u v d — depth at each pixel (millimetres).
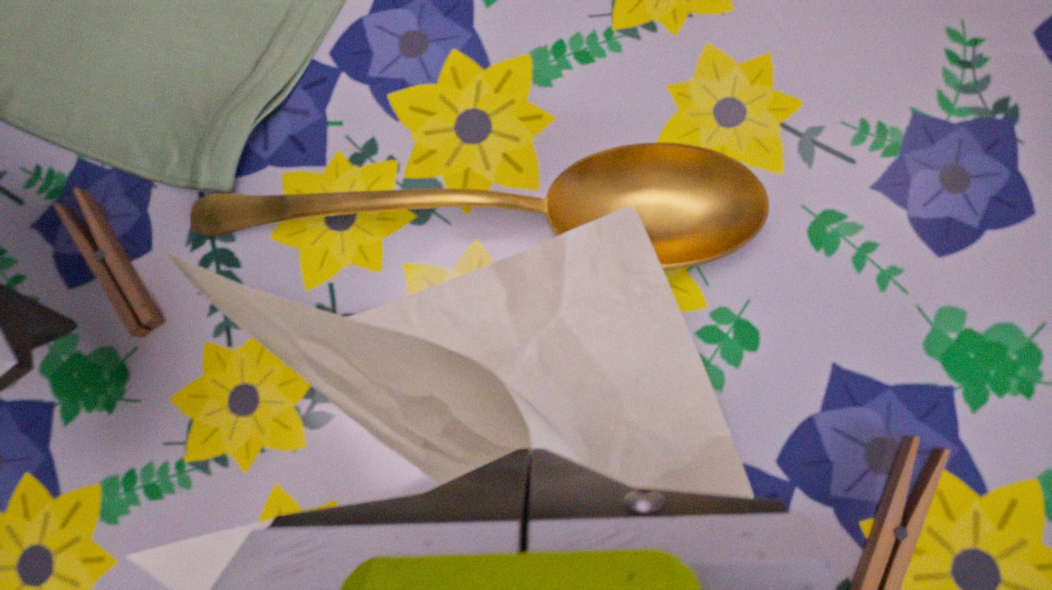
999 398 268
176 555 180
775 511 103
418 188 309
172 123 325
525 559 69
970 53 294
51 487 301
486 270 293
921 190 285
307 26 328
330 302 304
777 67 302
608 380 281
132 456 300
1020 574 256
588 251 276
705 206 288
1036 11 294
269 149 321
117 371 308
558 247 280
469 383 192
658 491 115
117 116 330
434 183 309
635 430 276
